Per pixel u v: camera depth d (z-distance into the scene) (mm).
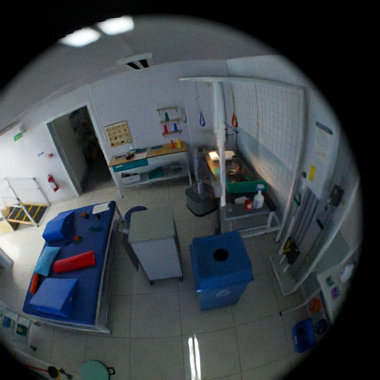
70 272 2061
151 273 2159
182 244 2701
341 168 801
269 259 2165
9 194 4124
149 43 856
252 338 1496
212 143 3569
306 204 1342
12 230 3873
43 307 1519
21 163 3541
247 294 1915
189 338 1696
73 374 1419
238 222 2492
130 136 3390
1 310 1375
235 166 2937
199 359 1480
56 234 2438
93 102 2862
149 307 2079
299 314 1473
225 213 1765
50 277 2043
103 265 2167
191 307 1979
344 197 900
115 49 821
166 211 1954
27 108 1752
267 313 1654
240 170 2825
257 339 1466
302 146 1331
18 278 2729
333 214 985
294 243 1646
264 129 2116
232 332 1625
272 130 1908
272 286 1880
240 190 2382
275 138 1902
